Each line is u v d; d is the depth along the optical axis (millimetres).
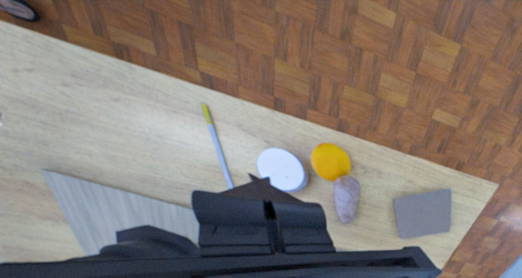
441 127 904
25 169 366
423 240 526
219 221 58
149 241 429
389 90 812
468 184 440
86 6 634
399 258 86
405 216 460
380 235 507
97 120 330
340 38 713
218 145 359
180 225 441
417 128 900
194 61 724
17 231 437
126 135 345
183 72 740
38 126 330
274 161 354
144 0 634
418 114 868
